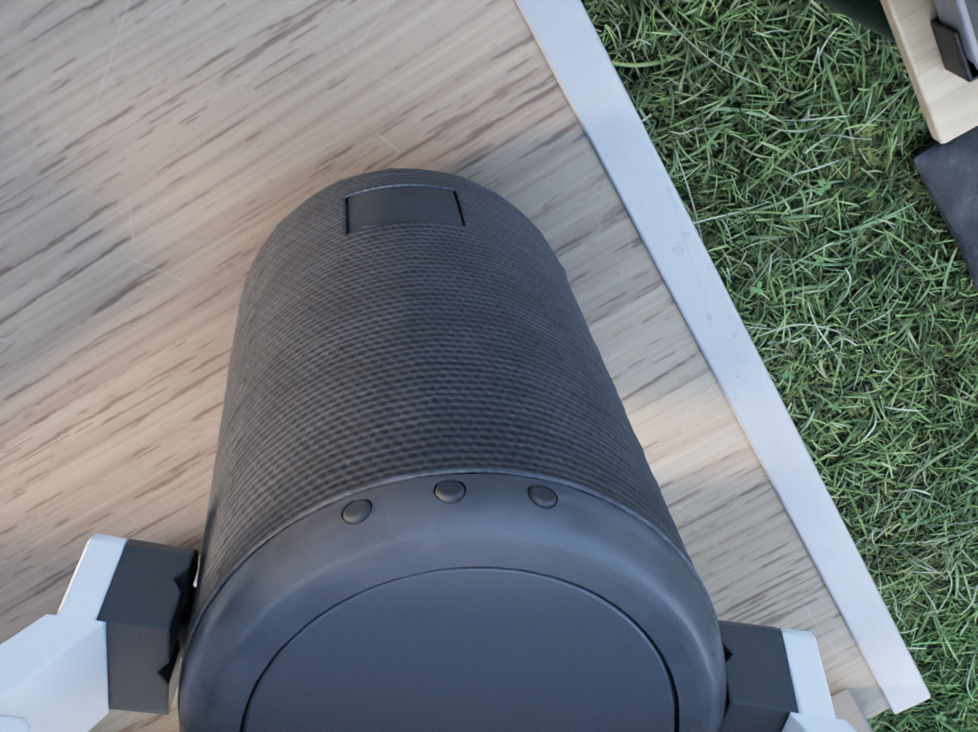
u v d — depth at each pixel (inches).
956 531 49.97
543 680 6.04
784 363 46.02
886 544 50.51
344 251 8.50
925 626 52.53
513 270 8.41
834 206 43.26
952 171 41.78
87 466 11.78
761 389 12.15
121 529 12.14
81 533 12.12
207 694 5.87
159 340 11.26
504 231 9.14
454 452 5.96
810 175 42.65
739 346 11.90
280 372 7.40
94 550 6.61
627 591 5.83
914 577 51.04
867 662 13.99
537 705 6.12
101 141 10.37
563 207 11.09
